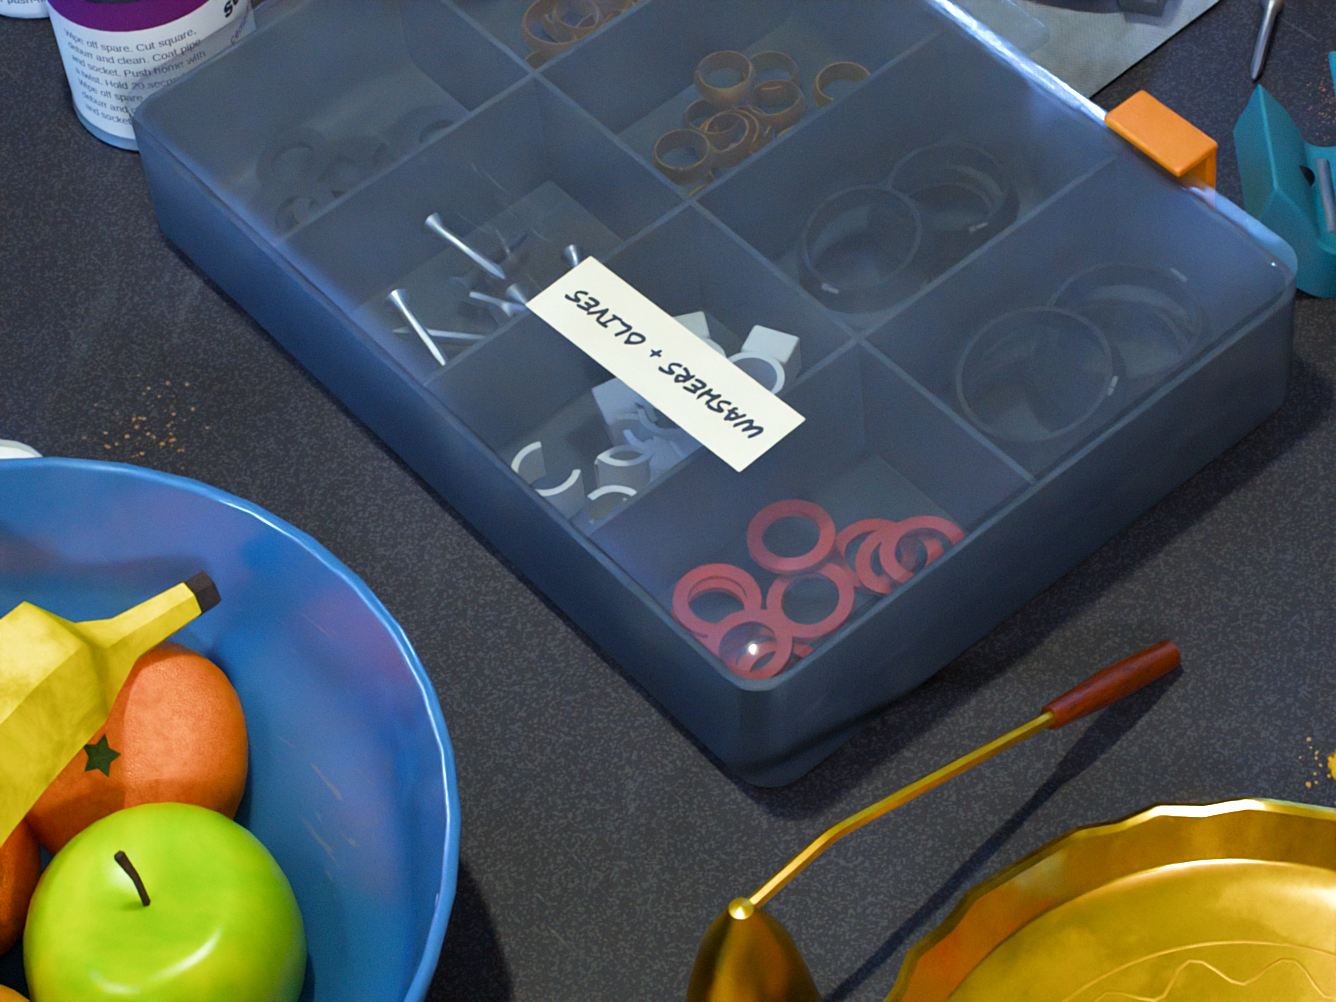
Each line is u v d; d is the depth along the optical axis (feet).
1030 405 3.039
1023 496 3.020
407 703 2.855
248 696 3.021
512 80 3.457
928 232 3.281
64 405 3.399
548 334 3.252
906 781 3.032
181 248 3.484
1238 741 3.026
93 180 3.590
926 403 3.113
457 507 3.238
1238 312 3.251
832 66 3.479
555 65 3.423
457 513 3.268
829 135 3.369
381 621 2.873
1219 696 3.057
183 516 3.000
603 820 3.037
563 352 3.282
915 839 2.994
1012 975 2.894
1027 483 3.041
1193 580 3.138
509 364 3.239
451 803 2.751
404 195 3.383
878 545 3.146
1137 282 3.160
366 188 3.342
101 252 3.524
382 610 2.878
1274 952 2.886
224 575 3.008
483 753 3.093
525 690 3.132
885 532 3.151
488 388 3.238
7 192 3.590
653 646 3.024
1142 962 2.892
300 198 3.475
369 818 2.921
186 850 2.831
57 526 3.043
